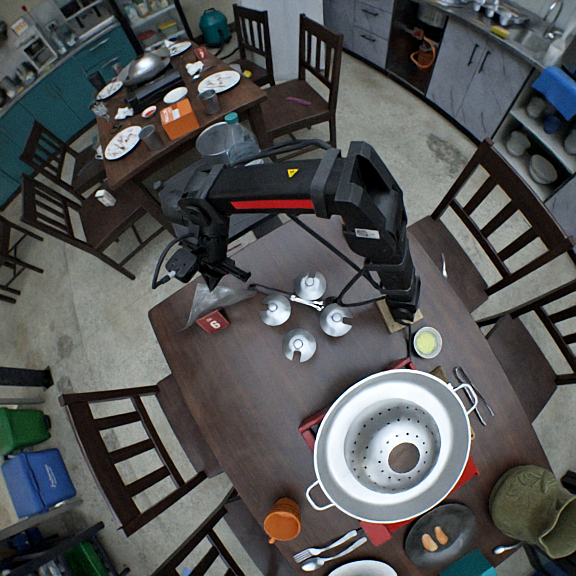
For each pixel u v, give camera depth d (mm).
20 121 1634
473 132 1478
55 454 1312
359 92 1848
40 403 1485
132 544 1145
